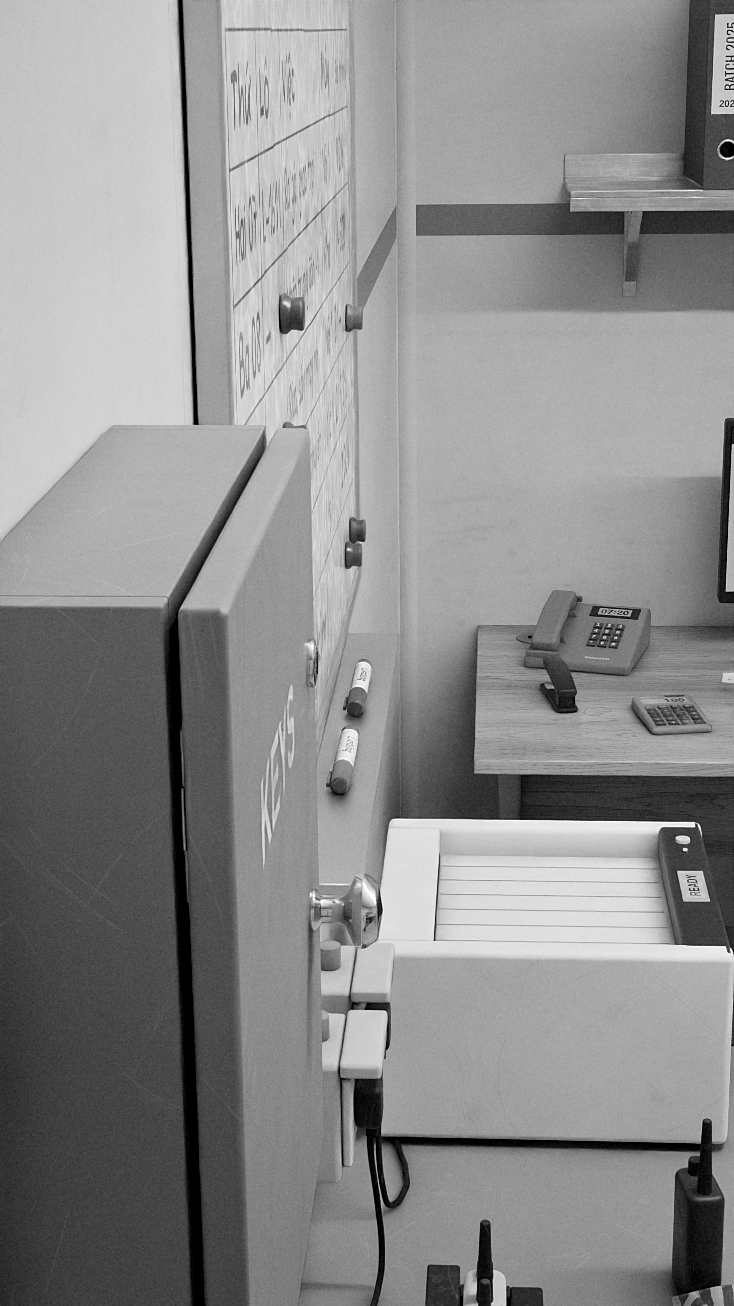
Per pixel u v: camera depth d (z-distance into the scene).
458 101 3.600
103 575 0.663
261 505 0.762
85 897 0.656
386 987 1.856
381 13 3.134
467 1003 2.038
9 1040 0.673
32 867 0.654
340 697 1.943
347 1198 1.999
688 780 3.773
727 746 3.205
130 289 0.974
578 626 3.674
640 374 3.721
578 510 3.802
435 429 3.773
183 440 0.880
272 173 1.432
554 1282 1.862
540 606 3.860
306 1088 0.912
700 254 3.652
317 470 1.818
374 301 2.997
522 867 2.311
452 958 2.025
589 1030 2.038
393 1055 2.060
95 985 0.665
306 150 1.692
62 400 0.821
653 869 2.301
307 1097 0.918
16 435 0.742
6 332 0.726
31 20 0.763
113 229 0.929
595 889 2.250
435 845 2.290
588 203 3.343
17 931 0.661
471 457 3.785
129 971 0.663
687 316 3.685
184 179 1.142
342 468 2.125
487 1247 1.591
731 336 3.691
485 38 3.567
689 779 3.772
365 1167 2.052
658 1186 2.013
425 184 3.645
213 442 0.875
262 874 0.728
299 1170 0.881
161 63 1.061
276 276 1.462
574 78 3.577
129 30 0.968
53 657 0.633
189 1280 0.696
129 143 0.969
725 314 3.680
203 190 1.144
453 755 3.958
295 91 1.595
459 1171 2.043
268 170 1.406
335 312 2.016
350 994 1.860
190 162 1.140
